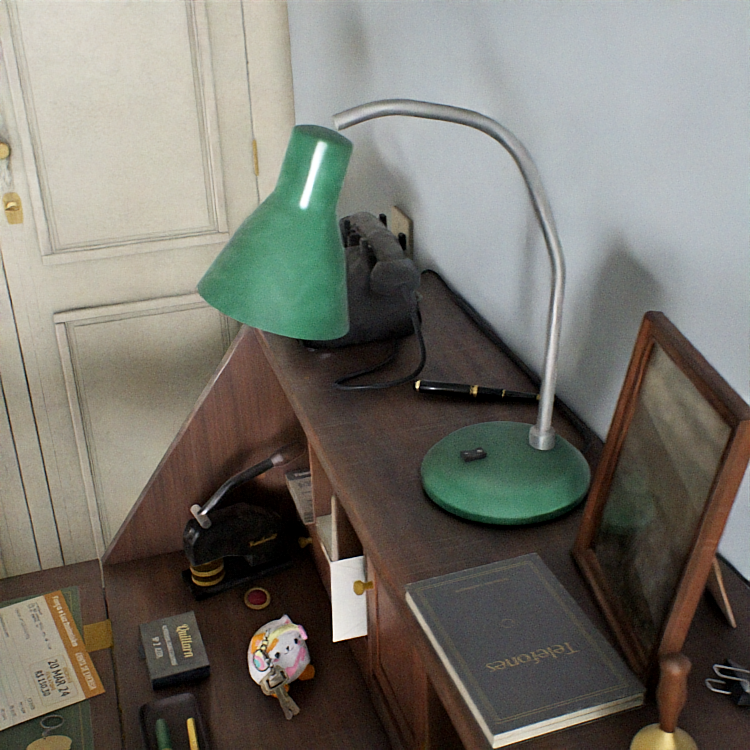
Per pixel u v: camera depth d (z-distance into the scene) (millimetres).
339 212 1871
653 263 884
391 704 1097
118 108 1969
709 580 793
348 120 770
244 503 1372
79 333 2128
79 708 1193
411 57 1376
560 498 900
